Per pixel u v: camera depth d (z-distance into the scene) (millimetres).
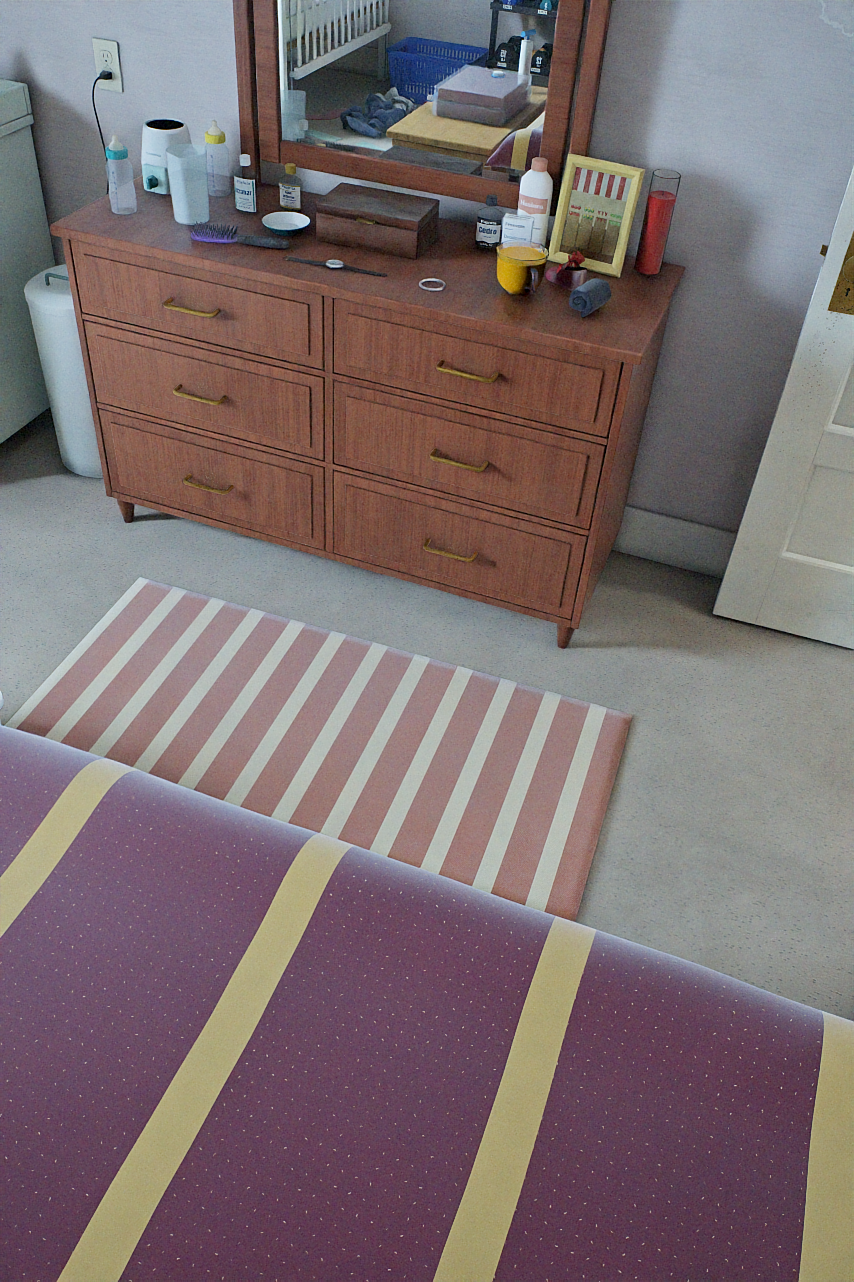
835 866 2165
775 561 2576
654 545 2875
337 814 2181
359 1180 1096
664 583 2838
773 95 2128
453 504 2434
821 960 1997
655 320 2152
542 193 2270
